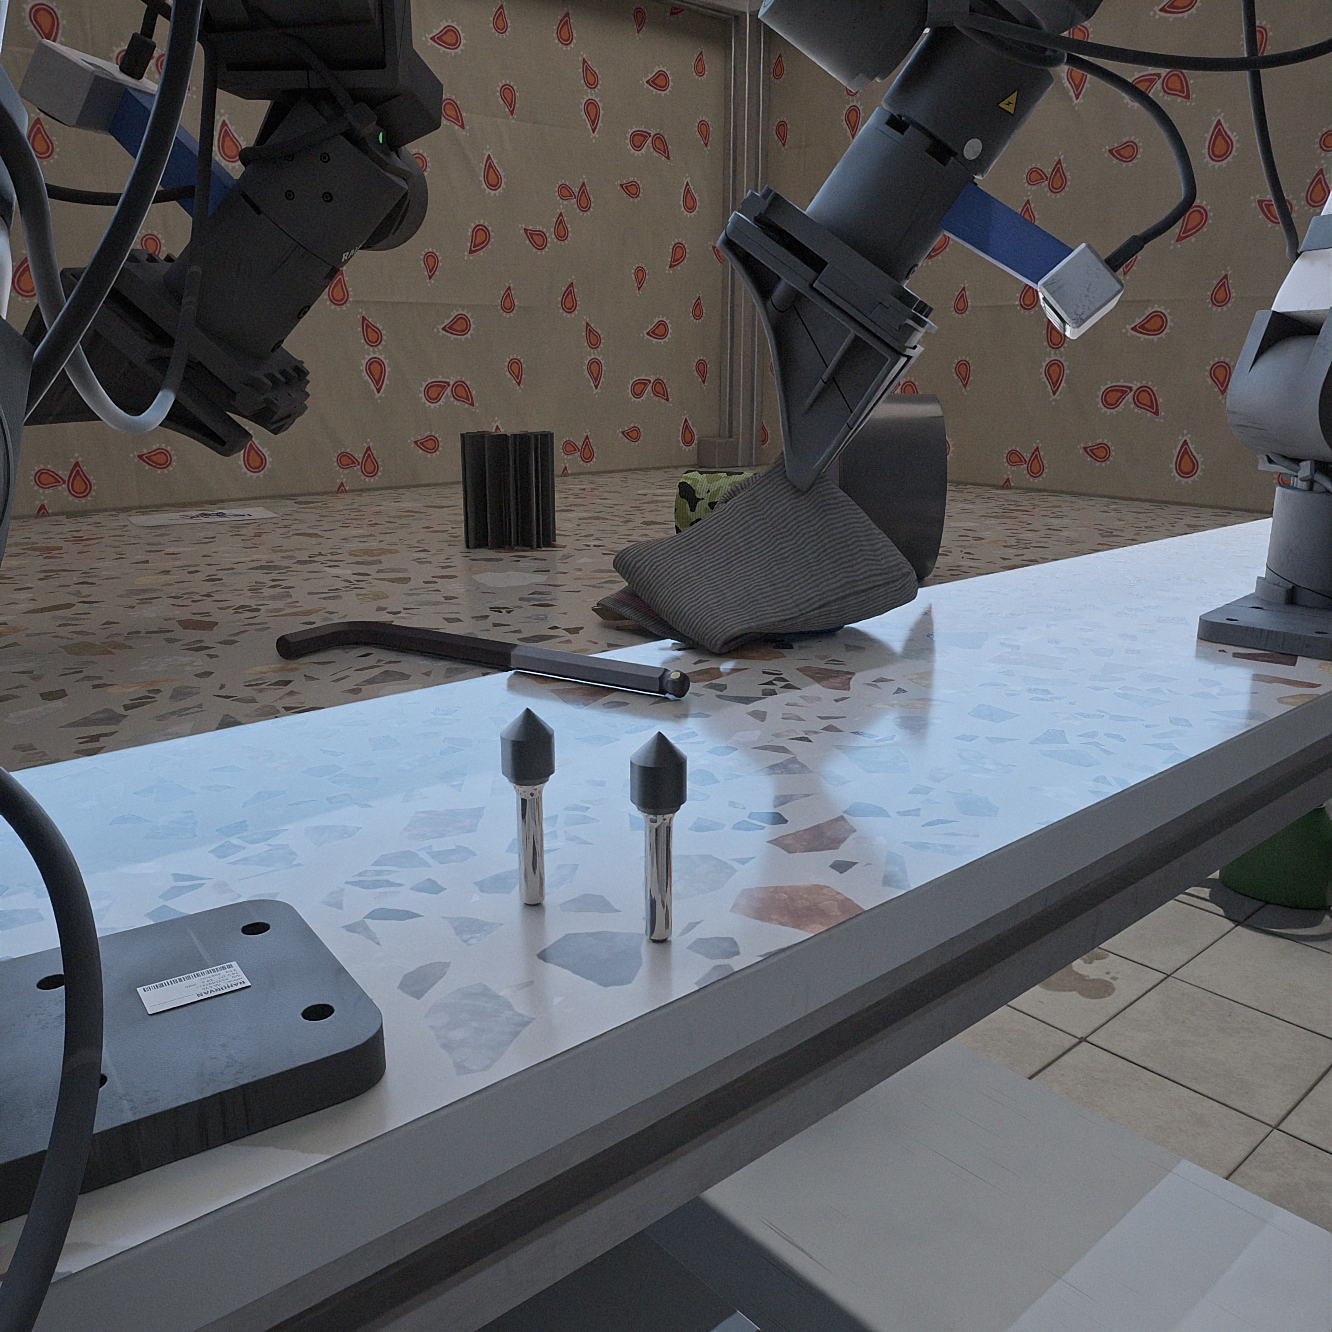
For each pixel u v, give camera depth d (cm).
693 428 146.6
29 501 98.2
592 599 64.2
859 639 55.0
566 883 29.1
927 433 65.0
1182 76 102.1
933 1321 98.5
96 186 96.7
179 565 75.0
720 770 37.2
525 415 129.7
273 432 56.9
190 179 49.5
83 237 96.9
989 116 47.3
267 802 34.4
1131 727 41.7
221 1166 18.7
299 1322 21.5
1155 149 105.1
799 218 49.2
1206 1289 101.6
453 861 30.4
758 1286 102.4
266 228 48.7
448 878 29.3
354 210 49.3
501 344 125.8
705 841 31.7
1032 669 49.7
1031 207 115.5
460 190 119.0
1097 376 113.3
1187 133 102.6
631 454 140.8
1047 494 117.8
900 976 31.1
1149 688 46.8
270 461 111.5
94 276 21.4
